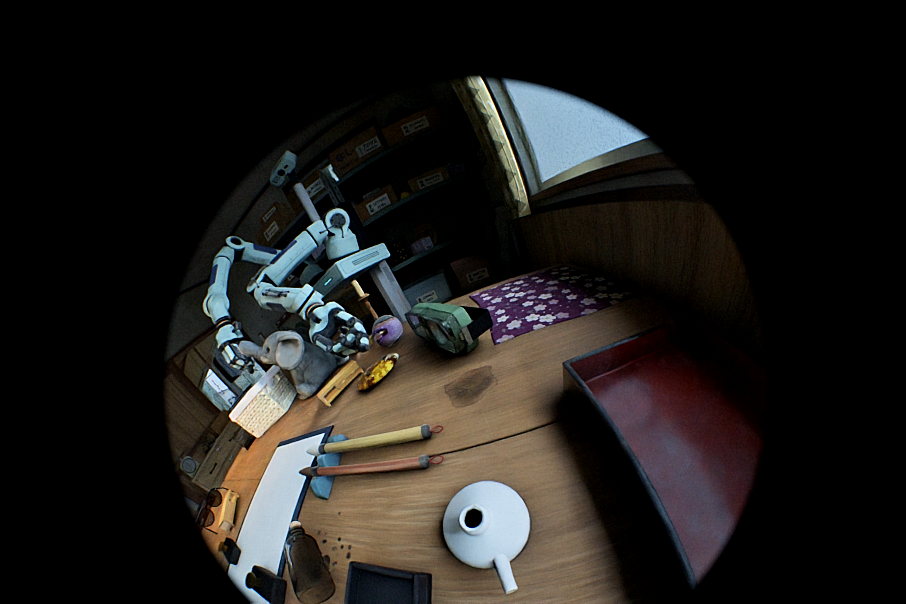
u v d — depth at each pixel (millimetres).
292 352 407
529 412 184
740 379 81
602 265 359
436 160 938
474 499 112
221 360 1434
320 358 471
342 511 171
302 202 527
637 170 124
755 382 64
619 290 279
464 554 93
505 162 381
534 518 116
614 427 104
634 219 202
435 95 494
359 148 616
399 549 127
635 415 129
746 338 94
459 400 234
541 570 89
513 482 142
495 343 293
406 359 374
